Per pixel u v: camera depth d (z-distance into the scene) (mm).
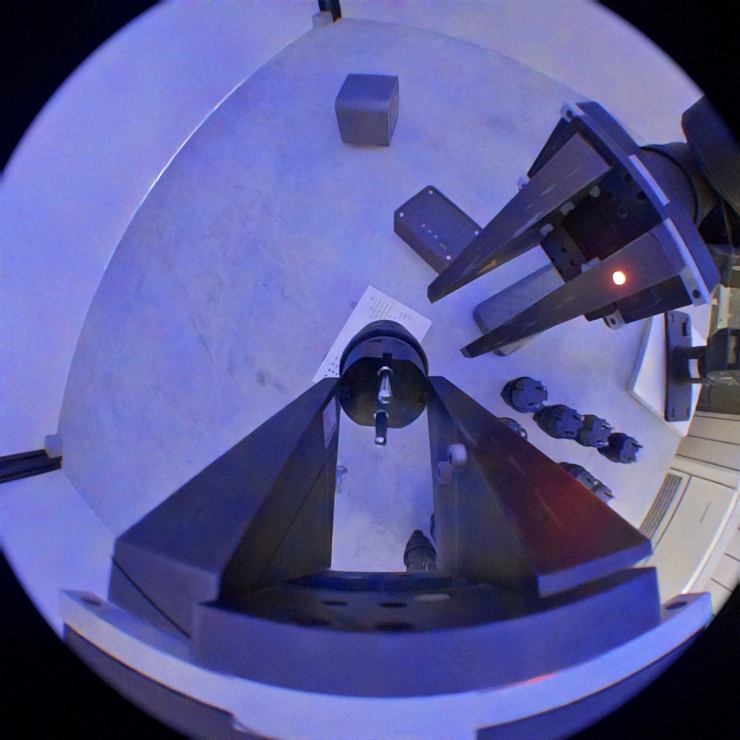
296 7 326
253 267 376
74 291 343
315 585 57
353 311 341
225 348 372
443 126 376
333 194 376
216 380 371
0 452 232
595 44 237
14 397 262
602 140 65
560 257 127
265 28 327
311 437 71
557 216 100
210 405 370
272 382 367
